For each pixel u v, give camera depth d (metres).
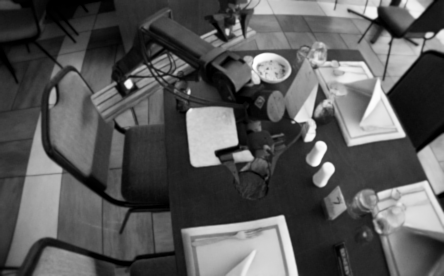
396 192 0.849
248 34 1.200
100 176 1.014
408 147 0.970
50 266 0.576
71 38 2.272
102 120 1.111
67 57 2.218
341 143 0.962
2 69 2.118
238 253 0.739
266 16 2.649
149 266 0.952
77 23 2.510
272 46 2.384
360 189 0.865
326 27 2.637
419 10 3.169
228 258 0.730
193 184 0.850
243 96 0.573
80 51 2.262
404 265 0.718
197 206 0.813
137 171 1.160
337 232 0.783
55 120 0.789
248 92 0.575
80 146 0.910
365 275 0.707
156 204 1.163
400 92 1.326
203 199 0.826
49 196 1.524
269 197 0.840
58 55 2.233
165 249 1.429
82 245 1.387
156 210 1.151
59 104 0.834
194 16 1.927
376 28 2.755
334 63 1.182
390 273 0.704
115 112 0.961
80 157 0.899
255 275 0.706
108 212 1.515
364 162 0.923
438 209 0.823
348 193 0.856
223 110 1.008
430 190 0.865
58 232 1.409
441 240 0.749
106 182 1.052
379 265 0.723
